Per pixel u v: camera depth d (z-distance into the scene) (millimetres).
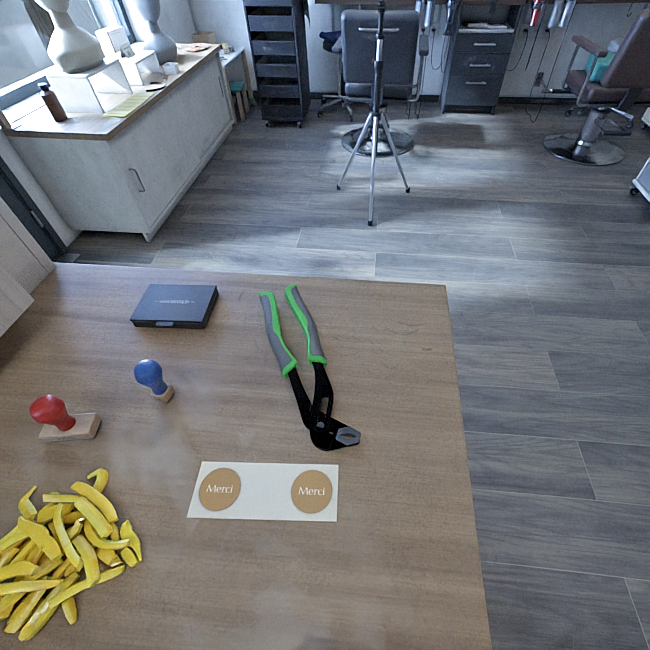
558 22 3061
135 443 390
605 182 2519
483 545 1096
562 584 1033
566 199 2379
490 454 1279
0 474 370
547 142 2908
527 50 3214
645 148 2858
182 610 297
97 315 513
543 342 1604
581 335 1629
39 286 553
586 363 1529
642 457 1269
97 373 449
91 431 385
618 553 1083
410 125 3190
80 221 2040
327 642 284
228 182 2551
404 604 299
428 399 423
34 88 1989
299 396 417
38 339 485
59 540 314
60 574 310
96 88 2007
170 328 497
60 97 1781
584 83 2396
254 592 304
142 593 305
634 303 1757
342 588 306
